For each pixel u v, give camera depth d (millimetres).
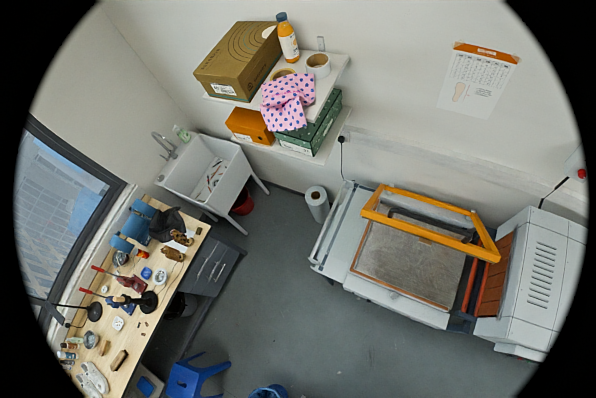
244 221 2677
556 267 949
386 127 1224
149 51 1472
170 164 2061
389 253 1475
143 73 1654
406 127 1163
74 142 1395
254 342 2162
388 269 1439
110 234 1786
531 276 966
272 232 2559
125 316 1648
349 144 1486
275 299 2281
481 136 997
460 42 714
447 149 1160
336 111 1145
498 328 981
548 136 818
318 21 875
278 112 878
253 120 1109
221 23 1061
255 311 2272
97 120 1484
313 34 935
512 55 657
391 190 1506
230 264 2281
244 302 2326
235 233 2641
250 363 2094
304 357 2035
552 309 886
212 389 2057
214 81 886
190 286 1852
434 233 967
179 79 1639
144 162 1912
